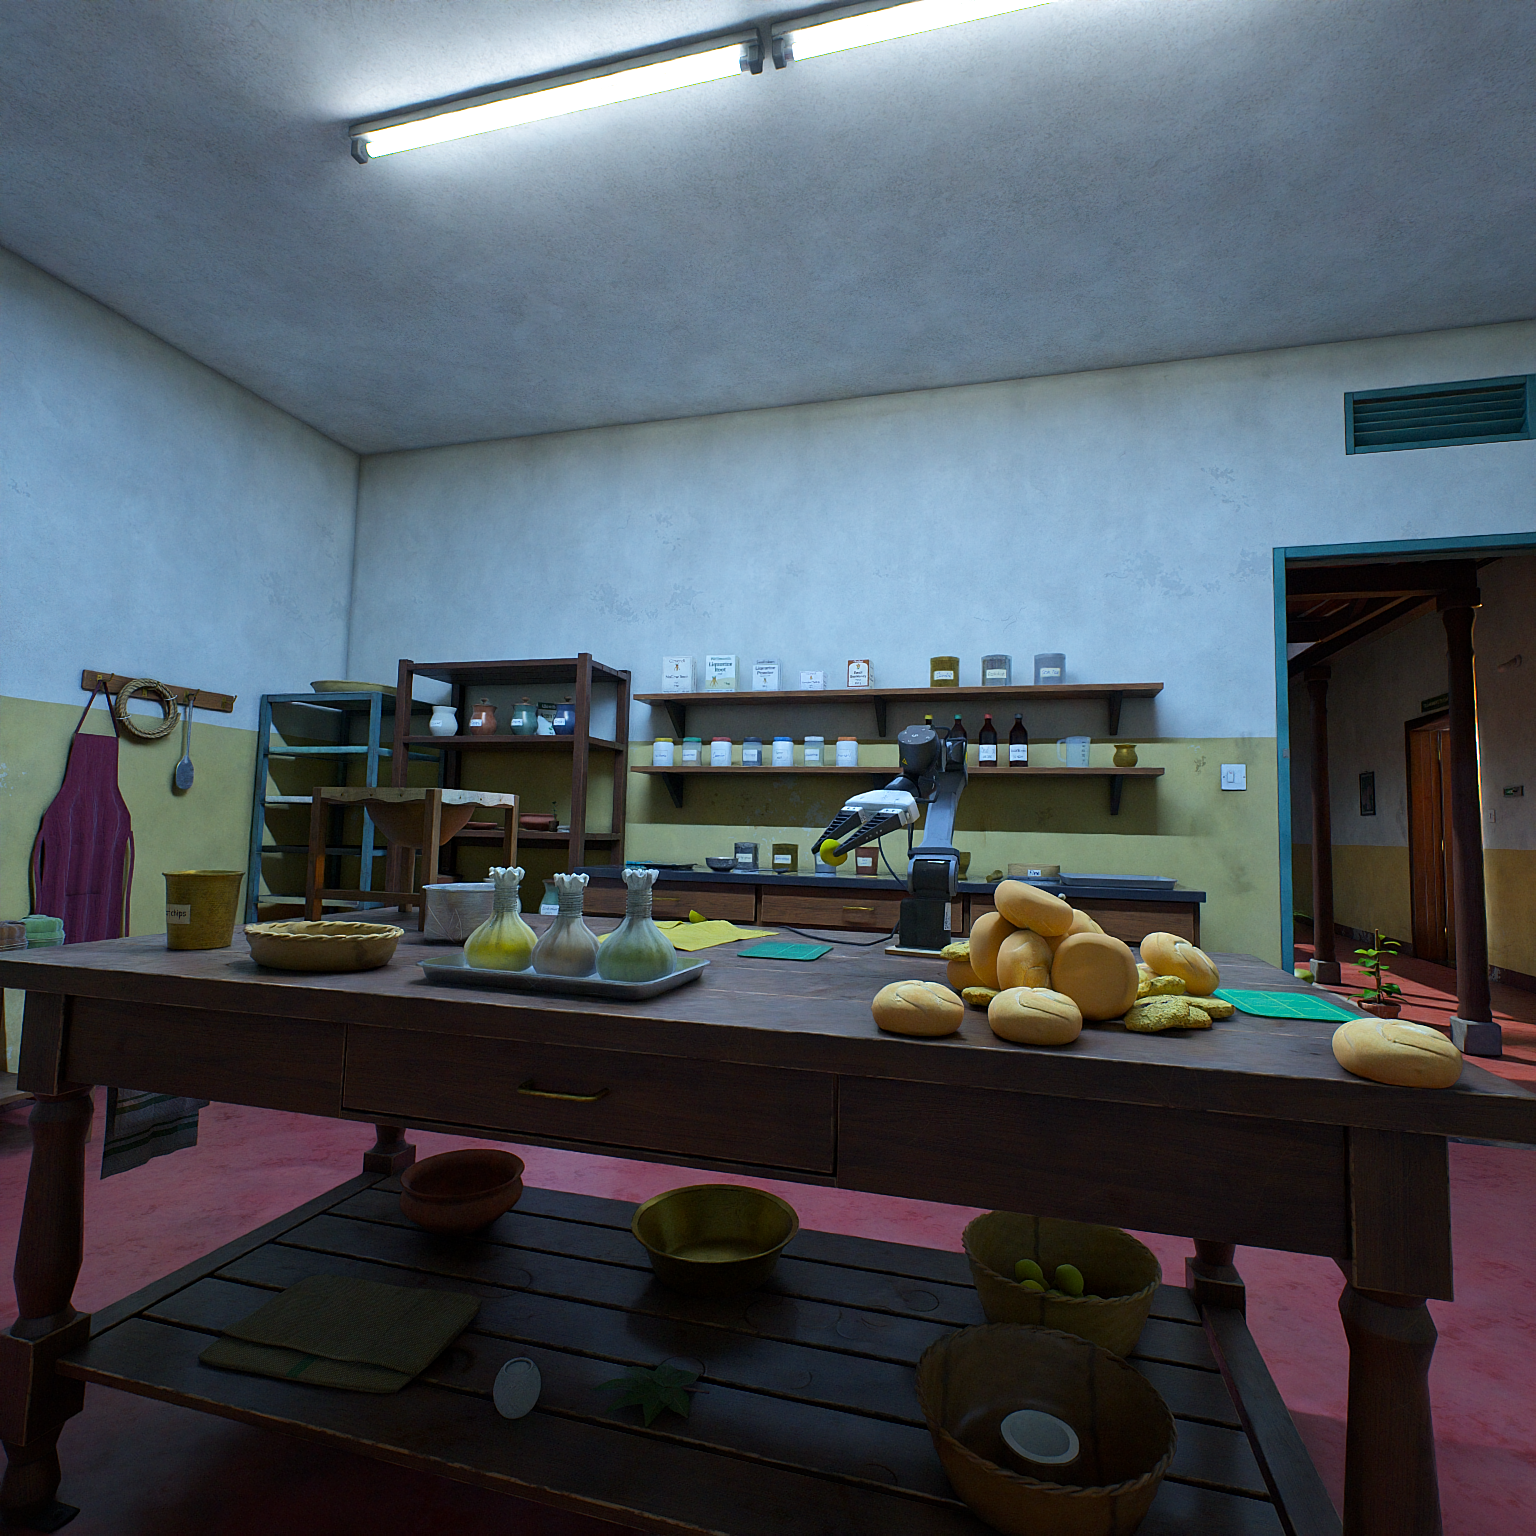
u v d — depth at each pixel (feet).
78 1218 4.102
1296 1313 5.917
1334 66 6.702
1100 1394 3.646
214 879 4.358
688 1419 3.684
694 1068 3.180
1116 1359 3.650
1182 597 10.627
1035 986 3.139
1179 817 10.429
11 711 9.314
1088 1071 2.639
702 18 6.431
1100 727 10.763
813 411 12.157
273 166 7.994
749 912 10.024
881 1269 4.990
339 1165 8.055
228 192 8.340
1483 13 6.247
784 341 10.653
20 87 7.189
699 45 6.609
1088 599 10.930
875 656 11.622
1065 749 10.856
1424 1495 2.478
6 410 9.260
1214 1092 2.541
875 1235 6.914
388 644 13.816
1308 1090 2.476
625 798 12.405
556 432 13.273
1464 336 10.025
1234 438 10.615
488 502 13.519
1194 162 7.684
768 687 11.518
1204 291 9.487
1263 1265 6.577
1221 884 10.244
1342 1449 4.599
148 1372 3.909
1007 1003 2.833
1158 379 10.918
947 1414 3.610
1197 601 10.577
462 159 7.854
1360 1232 2.551
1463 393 10.092
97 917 10.076
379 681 13.804
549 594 13.081
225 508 11.846
